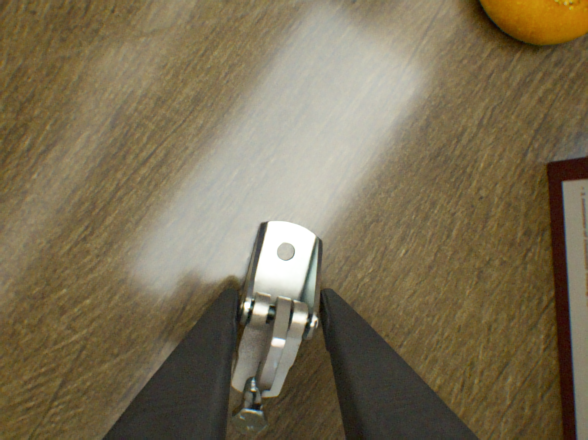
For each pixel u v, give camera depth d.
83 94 0.232
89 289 0.234
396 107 0.249
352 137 0.247
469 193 0.254
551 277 0.260
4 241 0.229
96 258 0.234
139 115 0.235
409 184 0.251
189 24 0.237
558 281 0.256
